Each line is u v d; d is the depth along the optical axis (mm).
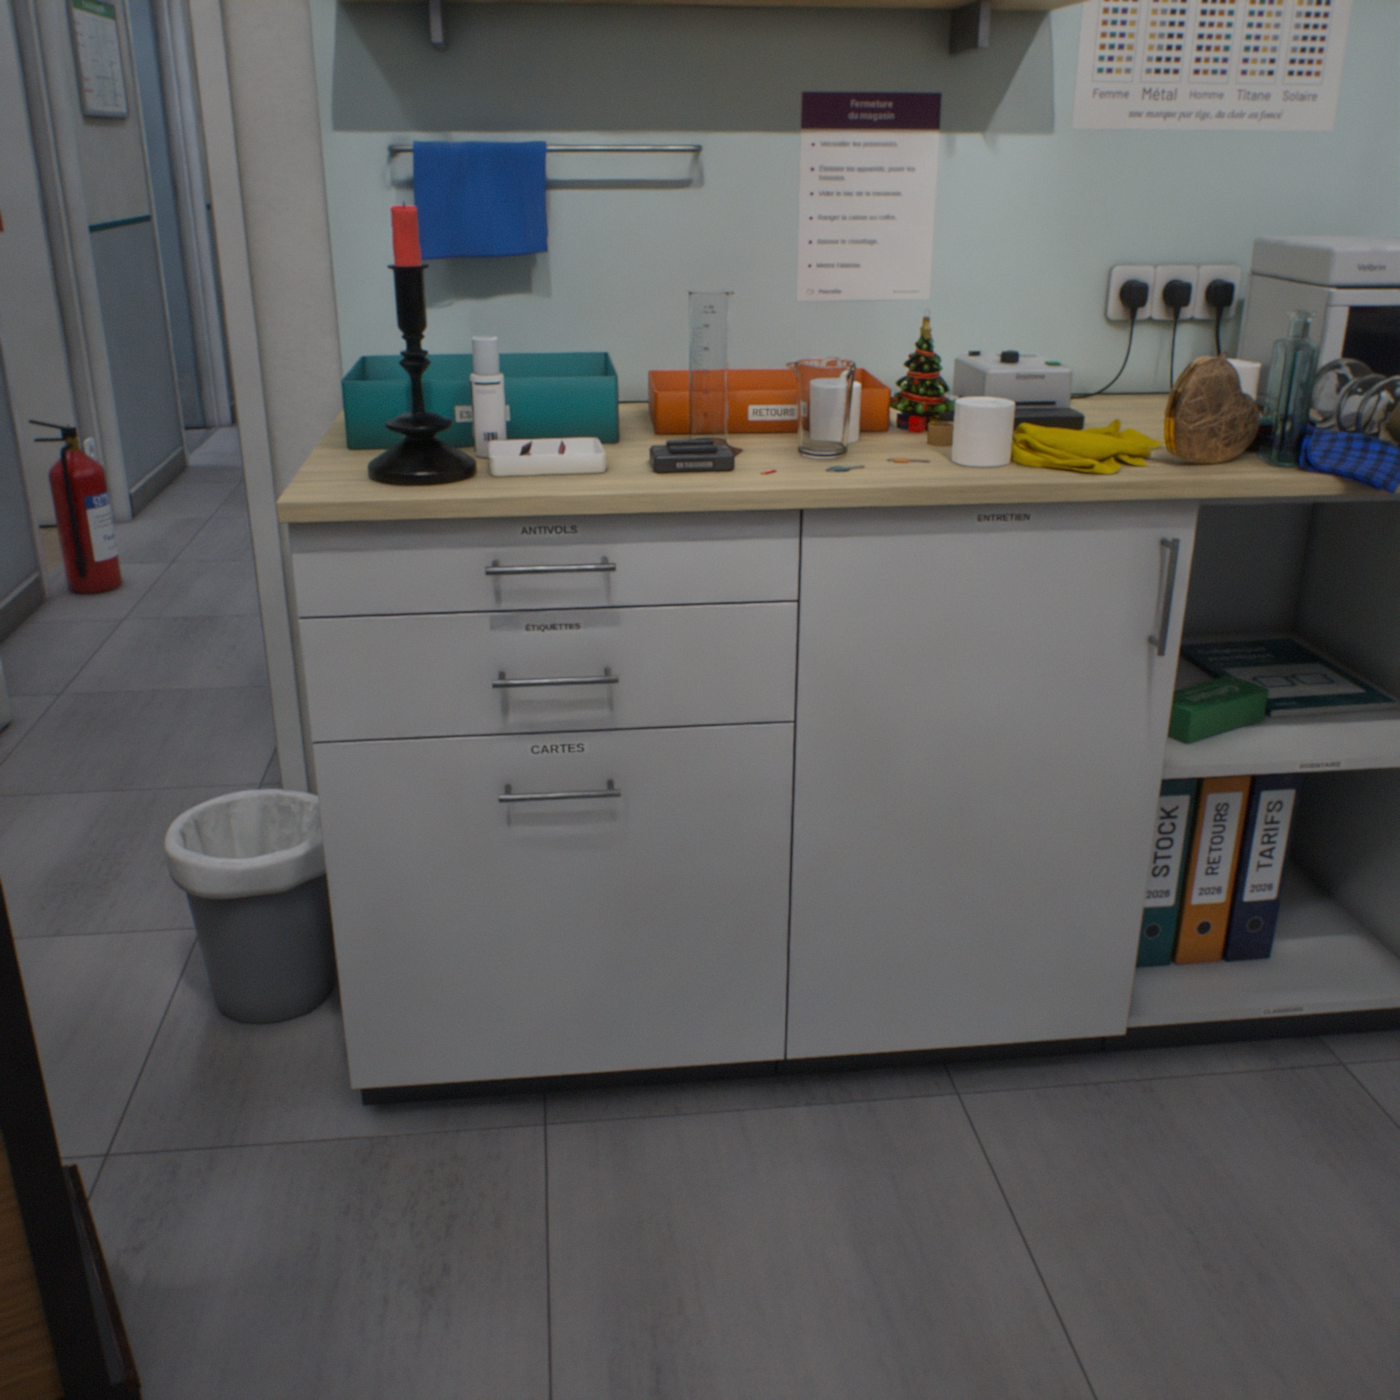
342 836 1737
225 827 2207
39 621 3981
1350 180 2158
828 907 1858
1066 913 1906
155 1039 2119
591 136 2008
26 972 2286
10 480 3945
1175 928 2110
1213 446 1730
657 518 1633
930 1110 1964
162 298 5632
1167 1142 1900
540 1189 1814
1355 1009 2053
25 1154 1196
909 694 1755
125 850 2685
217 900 2052
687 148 1980
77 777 2996
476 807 1744
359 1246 1718
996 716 1781
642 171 2034
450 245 1983
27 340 4722
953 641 1735
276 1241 1725
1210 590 2377
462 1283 1662
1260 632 2411
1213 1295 1645
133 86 5334
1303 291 1958
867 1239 1731
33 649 3759
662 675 1707
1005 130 2071
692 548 1651
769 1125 1934
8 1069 1164
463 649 1665
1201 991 2069
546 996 1858
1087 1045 2082
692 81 1997
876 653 1729
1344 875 2290
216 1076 2032
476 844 1763
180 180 6327
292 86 1947
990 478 1670
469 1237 1733
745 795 1781
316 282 2047
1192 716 1941
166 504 5285
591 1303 1634
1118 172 2113
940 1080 2028
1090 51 2043
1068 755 1814
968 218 2113
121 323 5068
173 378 5752
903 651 1732
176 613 4050
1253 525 2341
